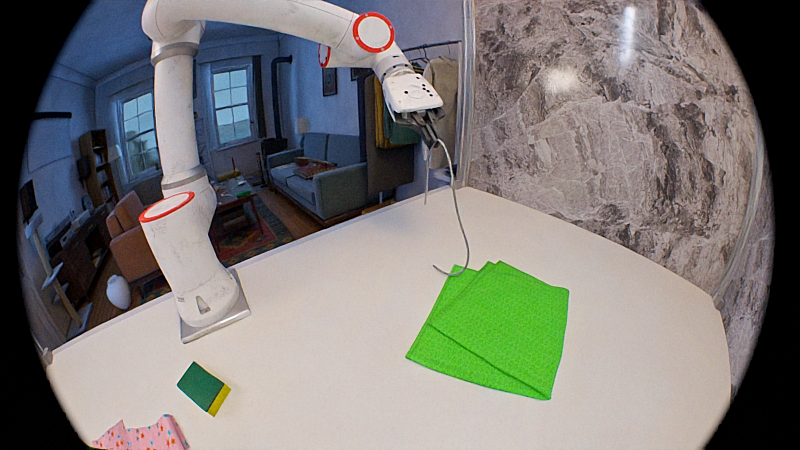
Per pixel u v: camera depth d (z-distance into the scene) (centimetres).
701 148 21.0
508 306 37.3
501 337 31.7
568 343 29.6
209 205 38.6
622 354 23.9
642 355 21.7
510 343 30.4
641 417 12.1
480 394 25.0
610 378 21.1
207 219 35.2
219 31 232.6
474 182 94.9
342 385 26.8
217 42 267.1
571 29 41.2
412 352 31.1
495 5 54.9
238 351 29.1
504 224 67.4
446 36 143.4
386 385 27.1
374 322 37.1
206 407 17.5
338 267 50.1
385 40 31.9
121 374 14.8
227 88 341.9
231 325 33.5
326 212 200.3
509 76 66.2
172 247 24.9
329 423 21.6
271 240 211.7
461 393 25.5
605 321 31.5
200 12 15.3
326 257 53.3
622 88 38.3
